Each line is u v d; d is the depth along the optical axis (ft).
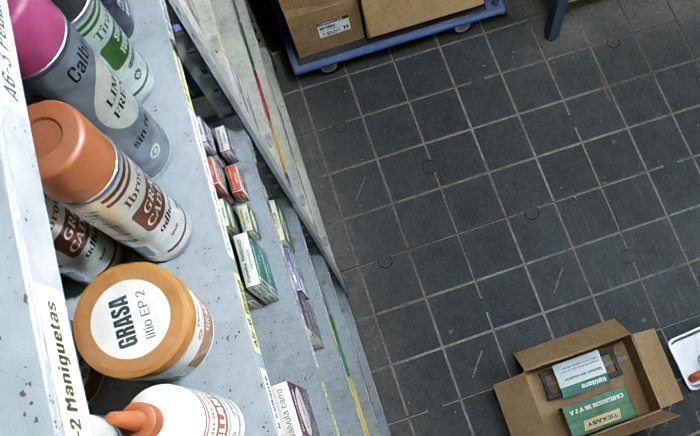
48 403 0.783
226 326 1.938
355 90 7.396
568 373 6.550
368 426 5.152
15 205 0.852
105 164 1.481
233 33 4.702
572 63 7.478
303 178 6.831
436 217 7.044
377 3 6.434
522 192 7.110
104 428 1.508
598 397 6.355
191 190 2.038
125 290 1.709
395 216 7.046
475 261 6.931
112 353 1.670
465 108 7.343
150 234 1.790
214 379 1.902
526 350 6.662
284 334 3.062
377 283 6.875
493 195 7.102
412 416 6.562
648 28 7.591
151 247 1.856
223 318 1.943
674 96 7.383
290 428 2.593
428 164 7.185
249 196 3.214
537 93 7.388
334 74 7.443
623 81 7.430
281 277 3.126
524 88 7.402
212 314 1.946
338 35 6.799
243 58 4.654
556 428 6.511
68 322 0.893
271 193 4.305
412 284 6.873
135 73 2.003
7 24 0.991
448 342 6.731
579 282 6.878
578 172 7.165
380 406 6.289
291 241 4.296
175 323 1.689
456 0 6.679
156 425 1.399
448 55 7.500
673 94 7.389
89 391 1.832
